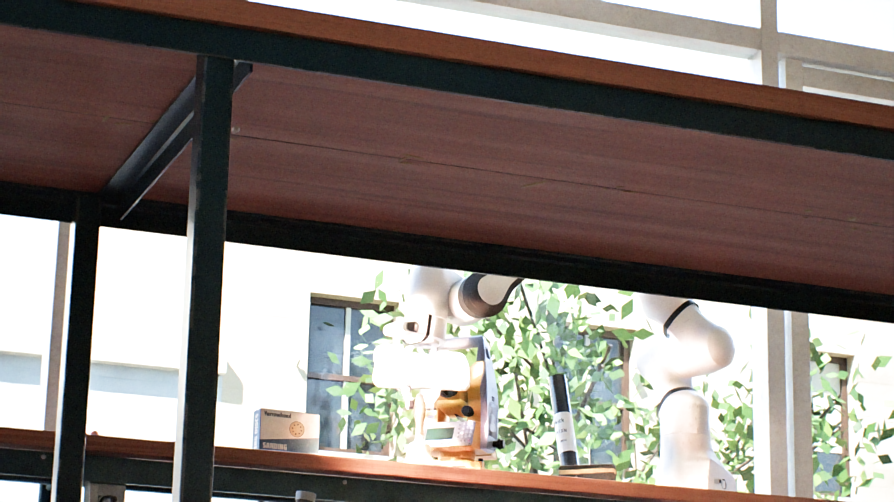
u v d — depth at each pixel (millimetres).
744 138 2167
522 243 2670
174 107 2197
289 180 2439
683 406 4724
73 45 2042
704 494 4565
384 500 4345
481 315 4446
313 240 2615
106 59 2076
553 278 2723
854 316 2876
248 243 2583
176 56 2065
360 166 2384
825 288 2837
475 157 2345
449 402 4589
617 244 2666
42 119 2252
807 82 5407
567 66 2099
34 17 1918
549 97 2092
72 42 2034
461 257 2683
